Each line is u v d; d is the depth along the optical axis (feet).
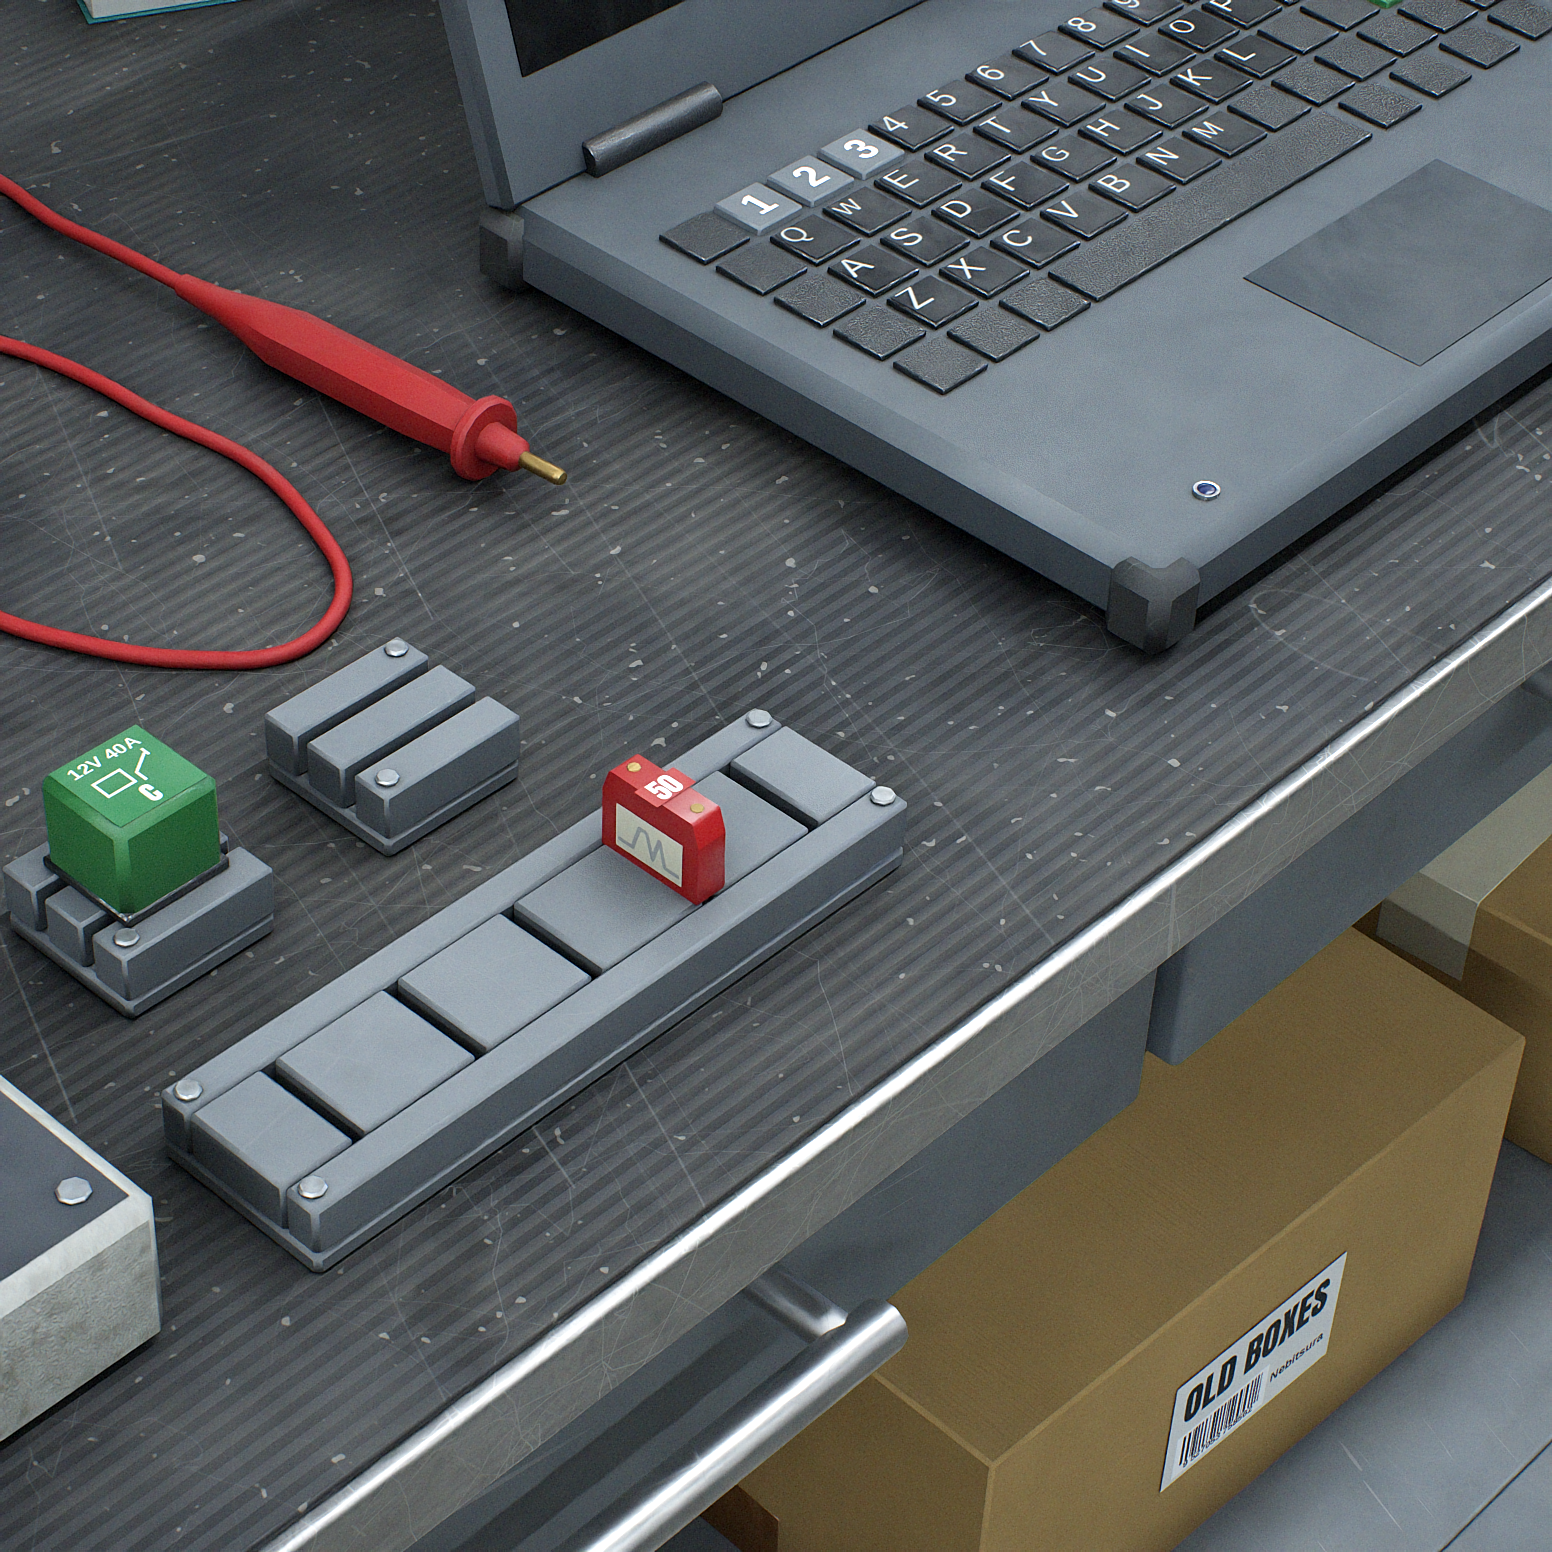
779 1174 2.523
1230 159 3.385
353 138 3.523
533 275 3.281
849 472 3.136
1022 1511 4.669
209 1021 2.599
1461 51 3.547
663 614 2.976
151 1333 2.357
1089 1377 4.647
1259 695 2.926
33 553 3.006
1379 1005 5.188
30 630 2.908
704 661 2.932
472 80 3.213
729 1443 2.658
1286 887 3.230
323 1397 2.343
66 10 3.693
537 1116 2.529
